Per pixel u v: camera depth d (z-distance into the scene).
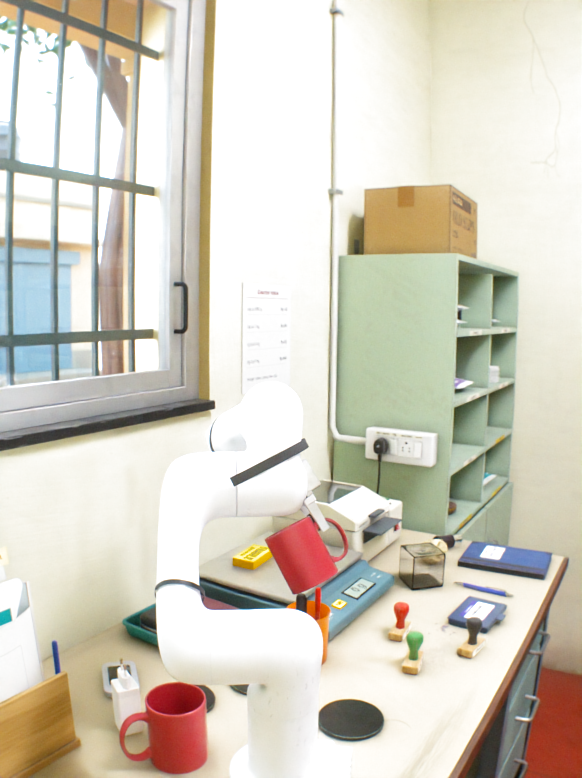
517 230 2.335
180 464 0.752
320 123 1.729
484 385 2.026
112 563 1.188
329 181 1.794
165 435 1.297
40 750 0.746
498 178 2.350
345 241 1.900
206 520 0.745
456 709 0.913
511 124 2.298
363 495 1.565
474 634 1.076
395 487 1.807
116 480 1.187
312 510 0.983
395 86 2.149
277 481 0.749
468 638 1.089
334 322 1.835
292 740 0.640
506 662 1.045
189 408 1.328
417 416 1.753
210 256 1.376
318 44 1.689
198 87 1.334
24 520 1.010
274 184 1.561
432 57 2.429
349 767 0.686
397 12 2.136
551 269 2.282
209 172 1.357
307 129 1.673
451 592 1.343
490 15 2.281
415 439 1.715
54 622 1.070
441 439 1.722
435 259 1.684
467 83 2.368
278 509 0.758
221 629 0.633
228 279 1.436
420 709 0.918
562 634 2.364
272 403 0.769
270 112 1.521
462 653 1.070
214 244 1.384
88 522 1.132
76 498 1.106
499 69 2.293
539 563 1.448
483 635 1.147
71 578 1.102
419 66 2.335
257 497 0.746
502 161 2.334
